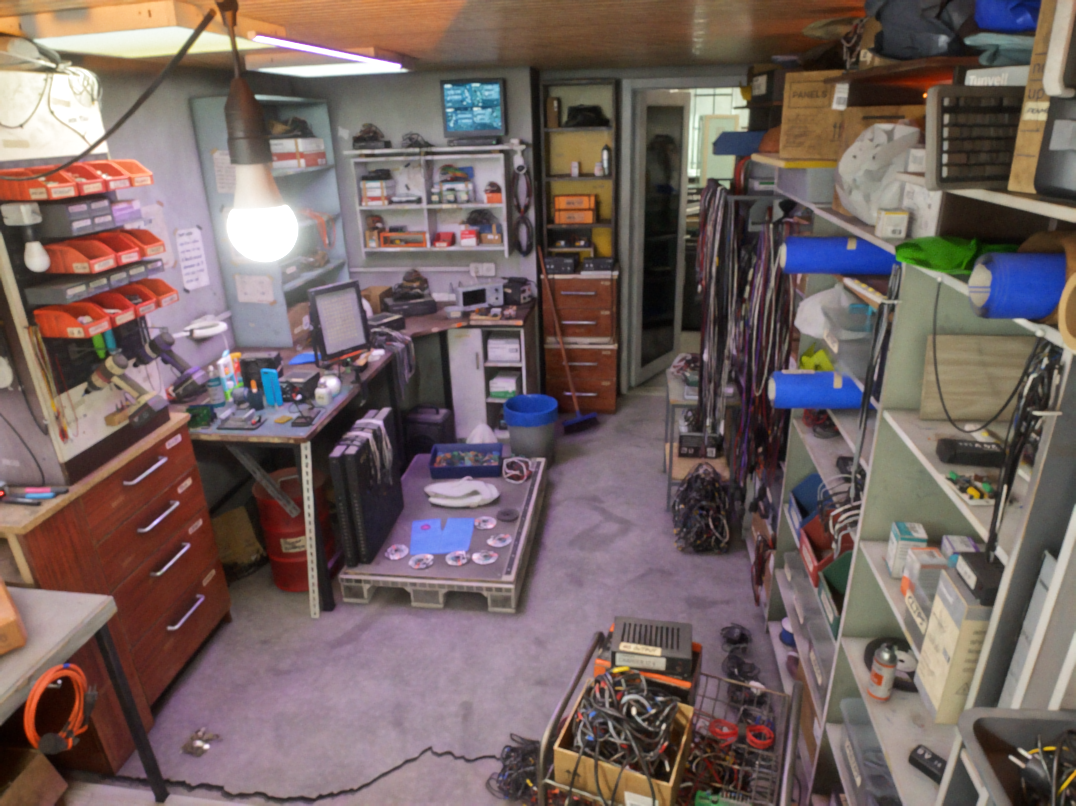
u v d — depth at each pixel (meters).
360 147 4.270
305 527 3.071
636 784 1.172
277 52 2.957
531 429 4.059
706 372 3.059
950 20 1.317
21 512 1.950
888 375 1.552
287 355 3.654
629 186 4.781
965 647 1.113
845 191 1.768
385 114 4.375
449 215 4.564
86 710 1.711
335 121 4.430
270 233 0.736
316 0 1.804
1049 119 0.889
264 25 2.118
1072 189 0.870
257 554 3.312
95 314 2.010
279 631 2.928
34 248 1.858
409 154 4.452
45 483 2.099
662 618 2.944
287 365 3.500
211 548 2.806
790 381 1.962
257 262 3.622
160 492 2.496
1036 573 1.013
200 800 2.170
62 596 1.901
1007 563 1.030
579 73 4.551
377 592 3.164
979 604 1.085
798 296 2.980
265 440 2.703
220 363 2.975
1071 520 0.878
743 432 2.538
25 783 1.977
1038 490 0.963
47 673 1.621
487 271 4.651
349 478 2.919
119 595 2.282
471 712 2.497
